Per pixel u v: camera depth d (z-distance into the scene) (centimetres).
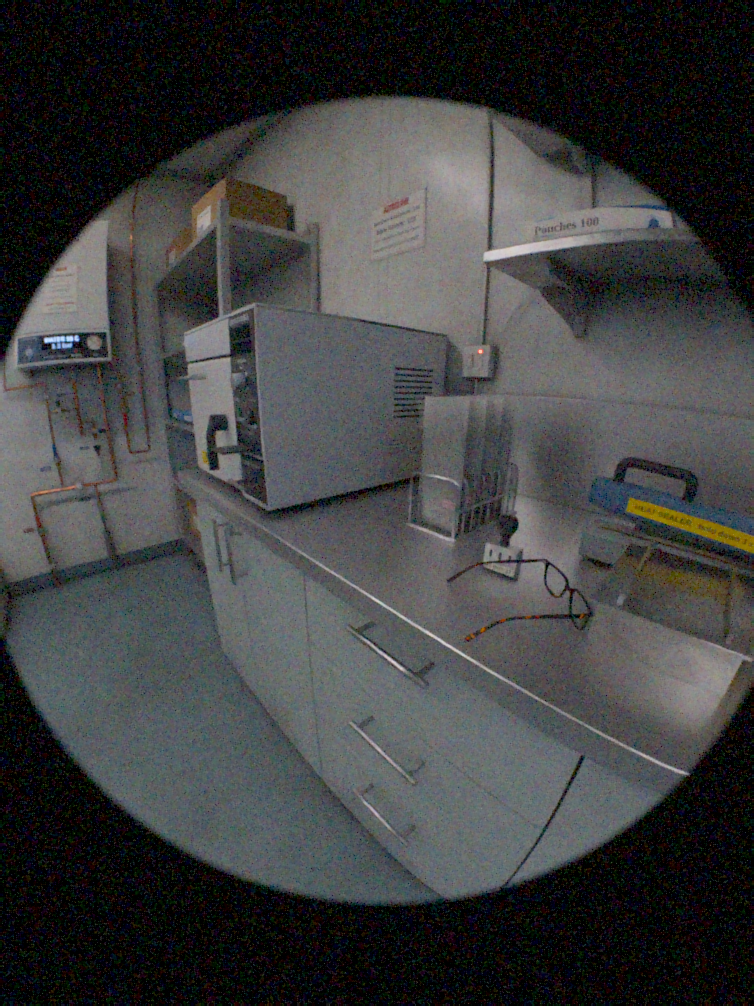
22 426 168.6
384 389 92.1
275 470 76.1
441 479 66.3
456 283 100.2
